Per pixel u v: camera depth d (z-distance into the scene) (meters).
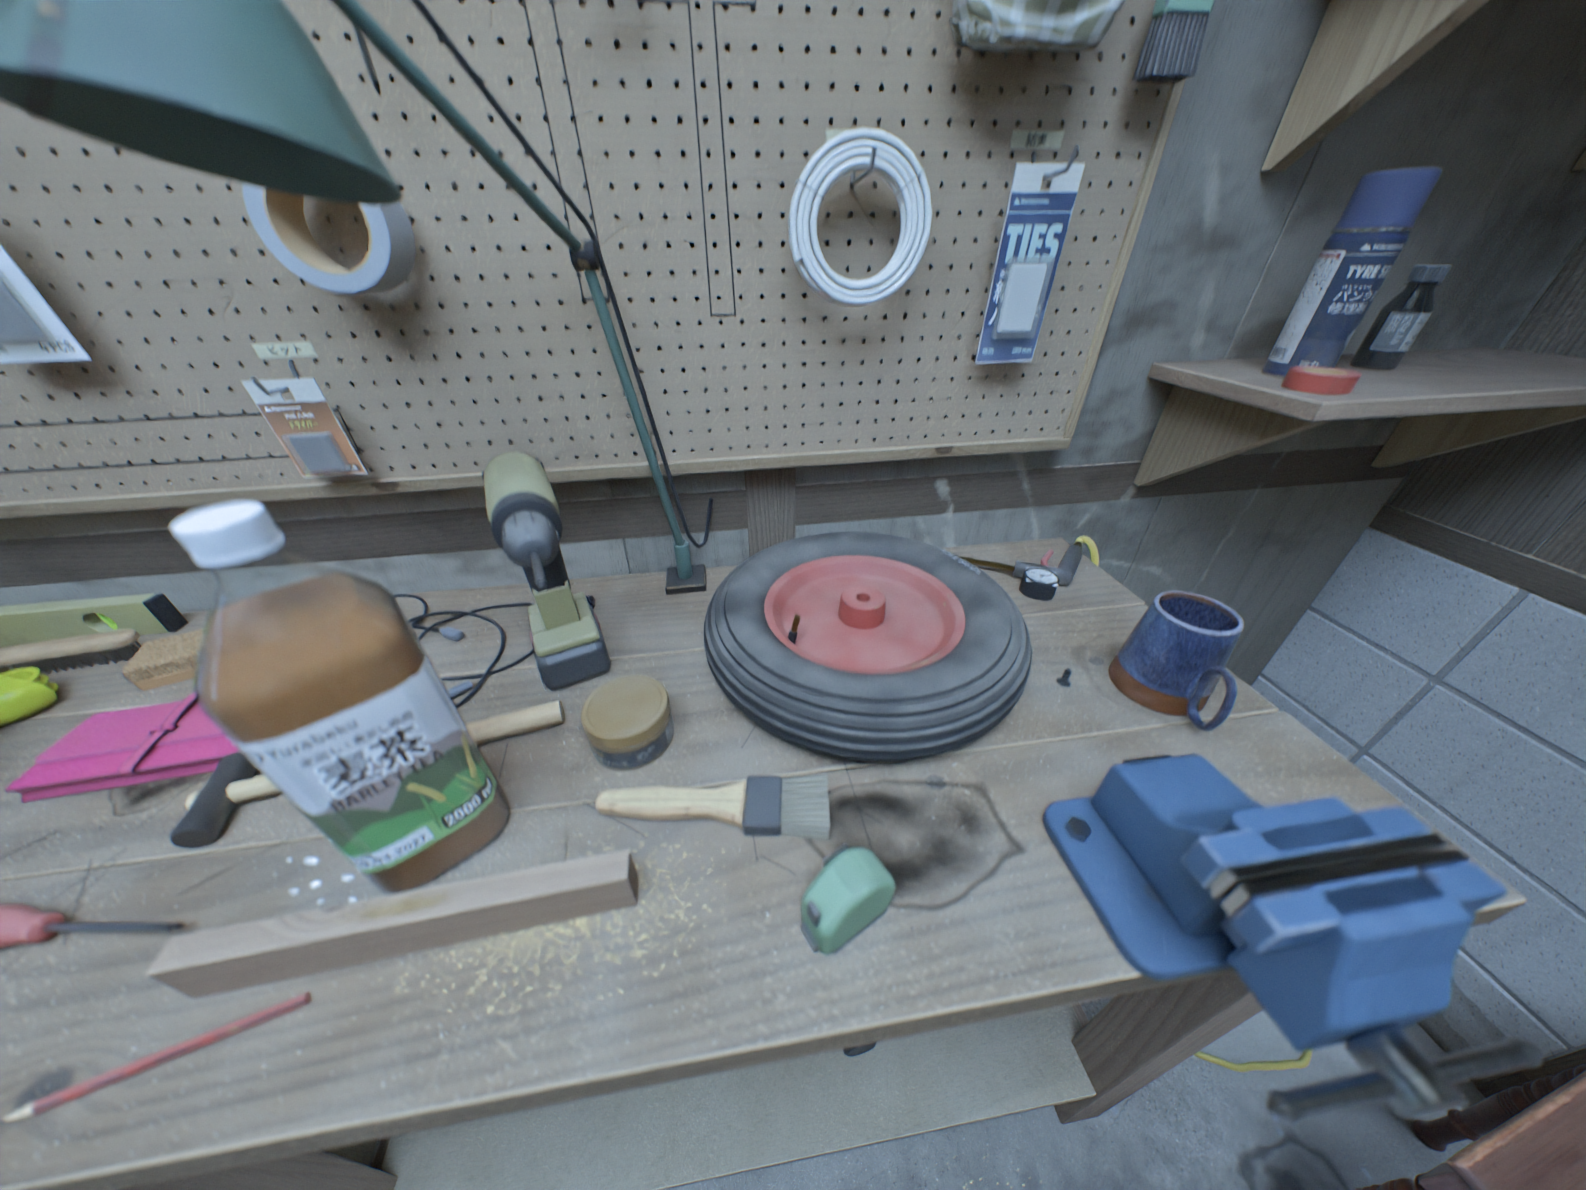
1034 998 0.338
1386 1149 0.828
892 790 0.464
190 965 0.319
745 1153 0.711
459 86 0.448
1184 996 0.580
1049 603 0.704
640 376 0.583
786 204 0.529
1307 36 0.538
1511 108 0.603
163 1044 0.321
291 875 0.408
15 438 0.549
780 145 0.501
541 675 0.562
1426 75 0.572
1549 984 0.792
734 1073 0.781
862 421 0.671
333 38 0.422
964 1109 0.744
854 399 0.653
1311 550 0.976
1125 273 0.646
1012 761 0.488
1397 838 0.295
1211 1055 0.922
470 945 0.364
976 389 0.669
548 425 0.619
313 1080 0.306
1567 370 0.629
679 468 0.666
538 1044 0.318
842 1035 0.324
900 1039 0.811
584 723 0.472
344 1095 0.300
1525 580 0.779
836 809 0.448
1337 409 0.527
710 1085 0.770
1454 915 0.260
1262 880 0.282
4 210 0.452
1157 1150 0.831
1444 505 0.860
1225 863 0.284
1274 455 0.837
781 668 0.483
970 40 0.437
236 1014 0.333
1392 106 0.585
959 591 0.604
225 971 0.329
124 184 0.453
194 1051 0.318
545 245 0.520
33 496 0.583
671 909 0.382
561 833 0.434
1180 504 0.868
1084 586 0.738
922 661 0.513
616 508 0.727
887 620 0.591
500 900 0.348
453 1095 0.299
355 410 0.580
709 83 0.469
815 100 0.486
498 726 0.508
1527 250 0.700
